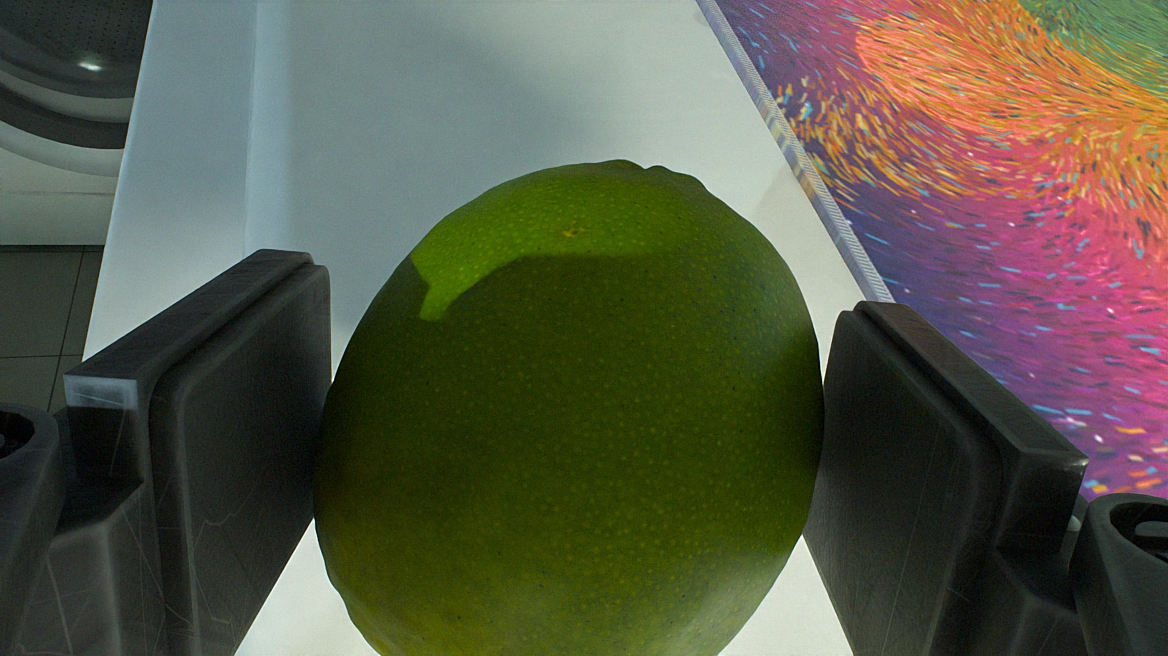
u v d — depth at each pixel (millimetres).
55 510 54
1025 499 61
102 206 1191
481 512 74
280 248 202
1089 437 211
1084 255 265
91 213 1196
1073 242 269
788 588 169
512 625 76
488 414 75
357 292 196
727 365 79
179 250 218
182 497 63
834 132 282
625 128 265
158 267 213
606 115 267
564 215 84
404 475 78
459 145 241
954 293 238
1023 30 375
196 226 225
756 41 314
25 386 1086
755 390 80
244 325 73
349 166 225
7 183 1129
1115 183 300
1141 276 264
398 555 79
